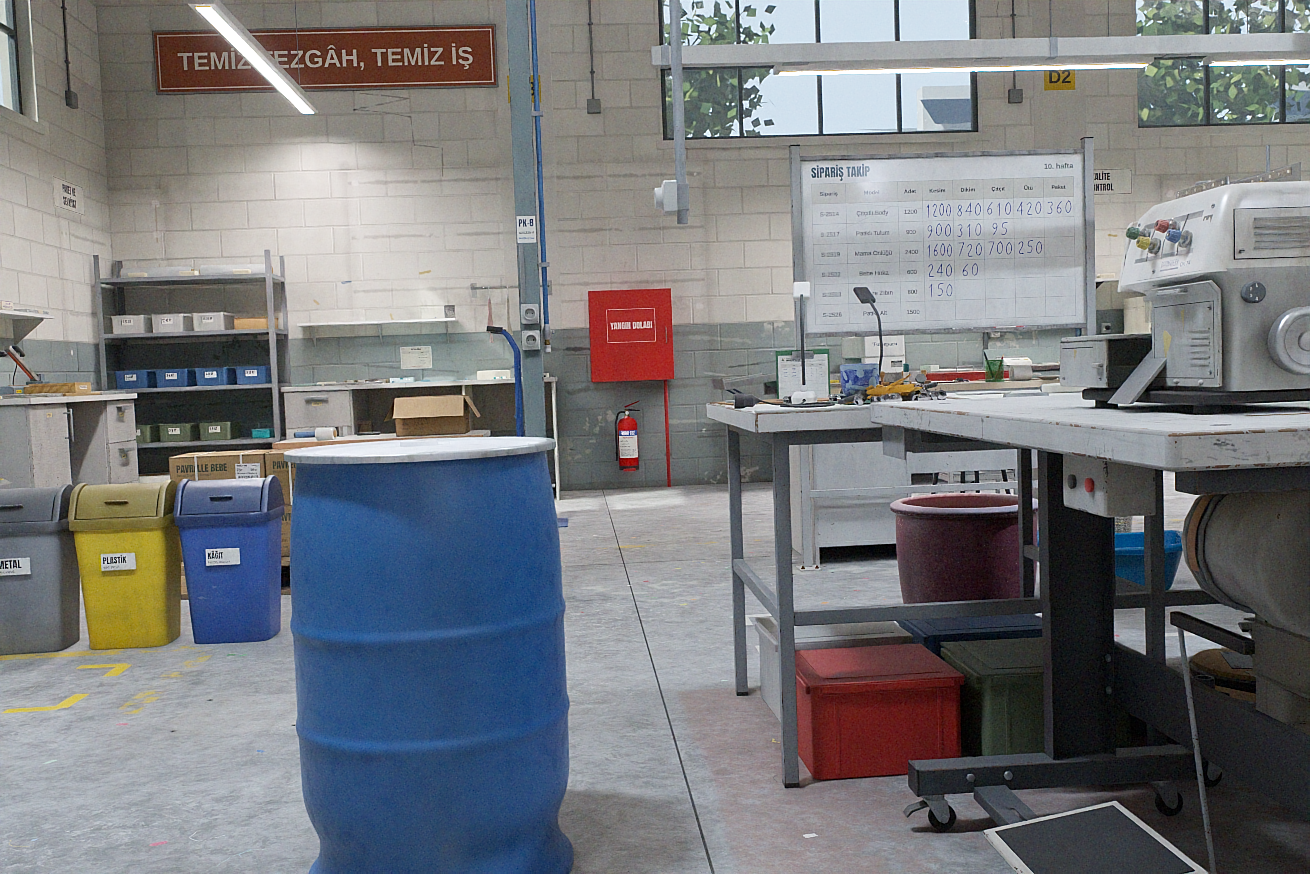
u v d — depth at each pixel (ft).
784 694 8.110
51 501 13.298
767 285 29.589
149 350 28.689
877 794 7.972
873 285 16.793
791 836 7.317
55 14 25.867
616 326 28.690
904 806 7.739
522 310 15.025
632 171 29.208
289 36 28.409
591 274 29.291
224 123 28.500
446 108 28.824
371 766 6.231
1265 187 4.775
